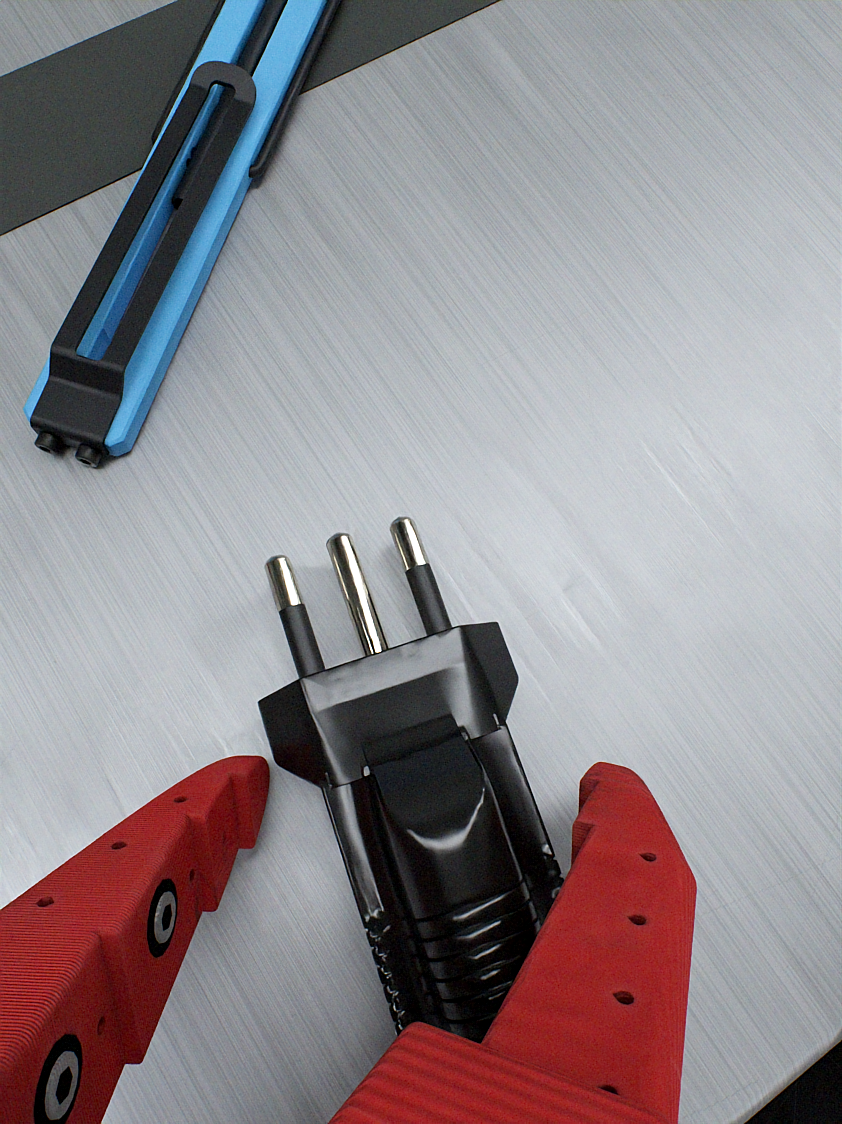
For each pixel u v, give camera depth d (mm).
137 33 161
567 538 138
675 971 76
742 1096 117
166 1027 115
